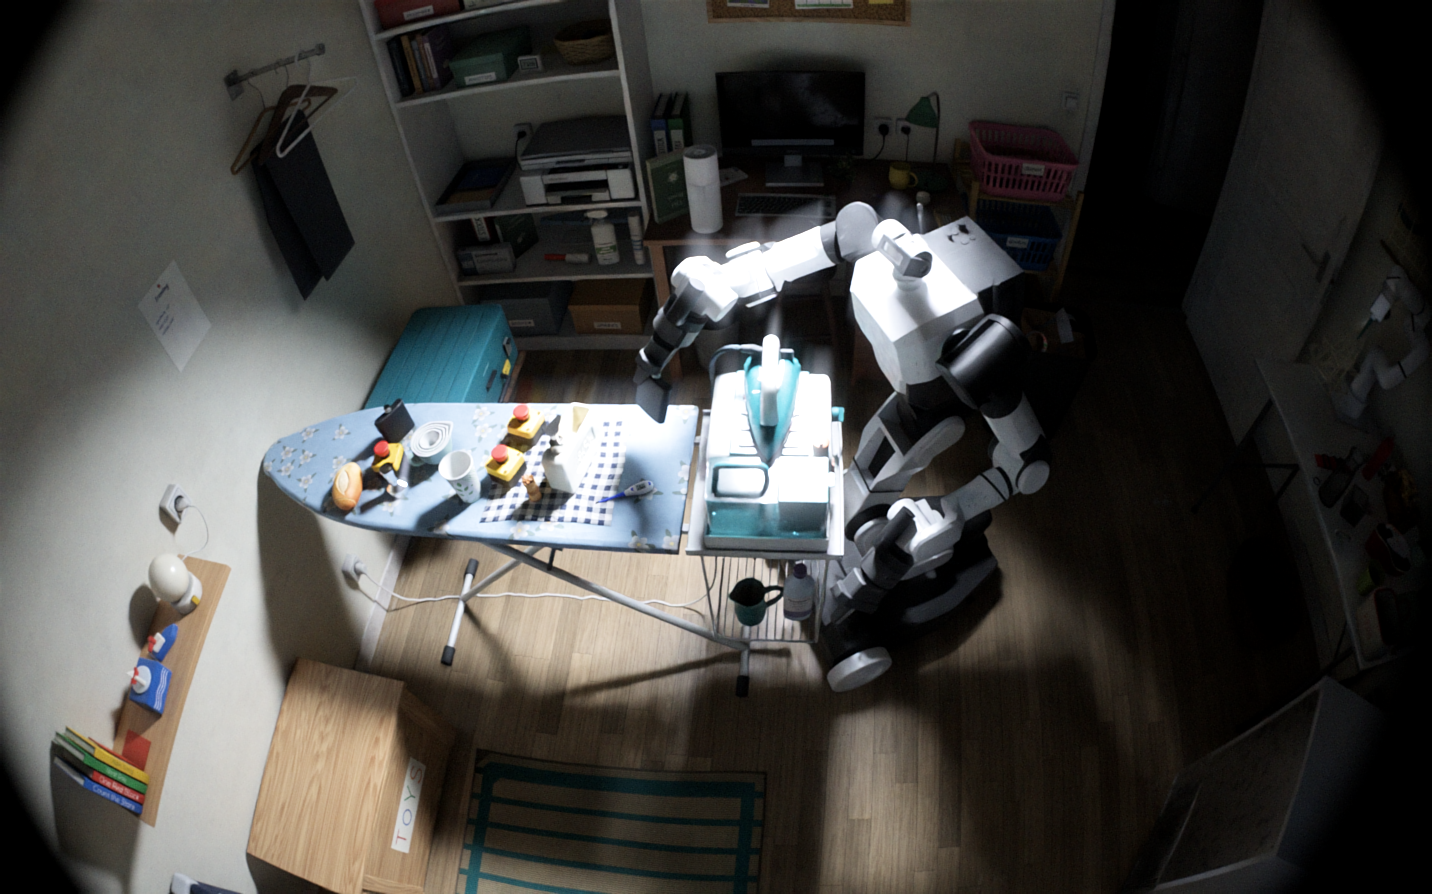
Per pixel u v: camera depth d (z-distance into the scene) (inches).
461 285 115.81
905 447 64.49
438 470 64.29
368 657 88.45
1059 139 91.66
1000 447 52.41
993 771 72.10
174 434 54.20
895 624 79.91
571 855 70.96
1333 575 68.92
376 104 84.94
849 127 95.61
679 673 85.79
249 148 60.81
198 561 53.27
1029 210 104.63
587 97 102.36
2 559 31.33
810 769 75.94
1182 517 89.86
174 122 48.24
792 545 55.50
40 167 32.52
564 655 88.61
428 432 63.94
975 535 80.91
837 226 55.83
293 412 74.36
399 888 61.66
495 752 80.12
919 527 51.46
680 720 81.70
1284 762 39.79
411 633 91.95
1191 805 54.88
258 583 66.89
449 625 92.50
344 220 75.72
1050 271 101.82
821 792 73.89
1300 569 78.31
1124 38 174.93
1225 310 99.42
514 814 74.57
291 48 63.74
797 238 58.98
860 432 107.41
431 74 85.95
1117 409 104.79
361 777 61.92
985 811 68.99
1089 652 79.63
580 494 61.04
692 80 98.68
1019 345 43.60
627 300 116.03
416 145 95.56
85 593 40.91
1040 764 71.39
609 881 68.63
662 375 119.08
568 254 111.91
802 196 97.67
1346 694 37.98
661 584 94.27
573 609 92.91
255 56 57.81
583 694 84.89
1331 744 35.64
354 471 62.80
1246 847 37.20
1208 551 85.26
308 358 76.94
